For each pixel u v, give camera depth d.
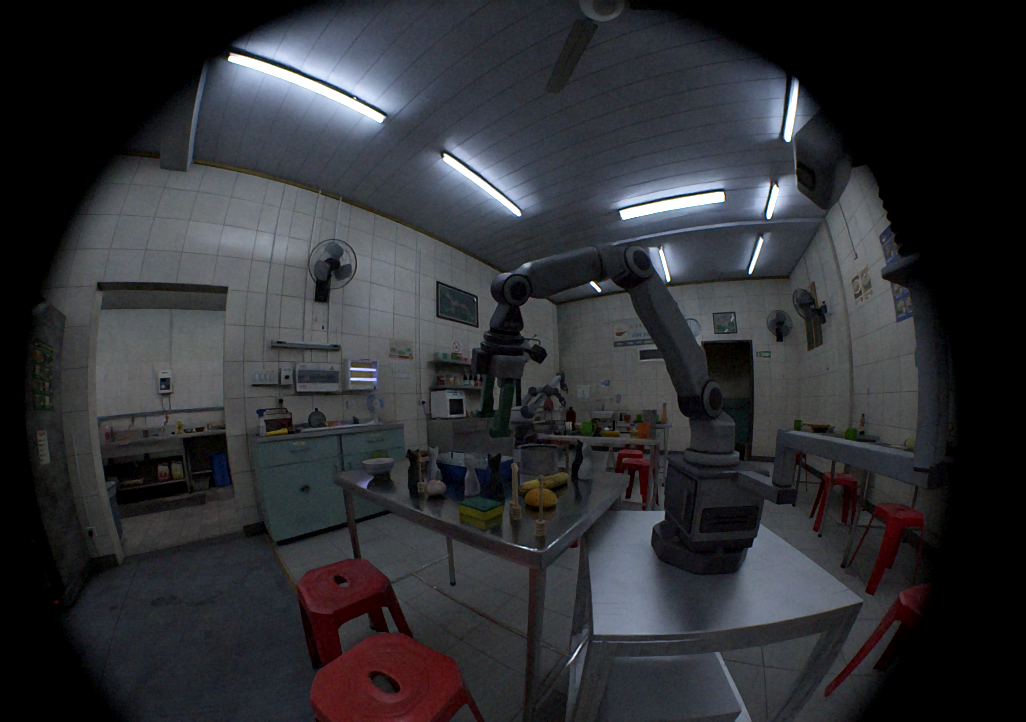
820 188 0.104
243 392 1.838
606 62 0.842
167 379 2.739
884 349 1.089
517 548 0.453
